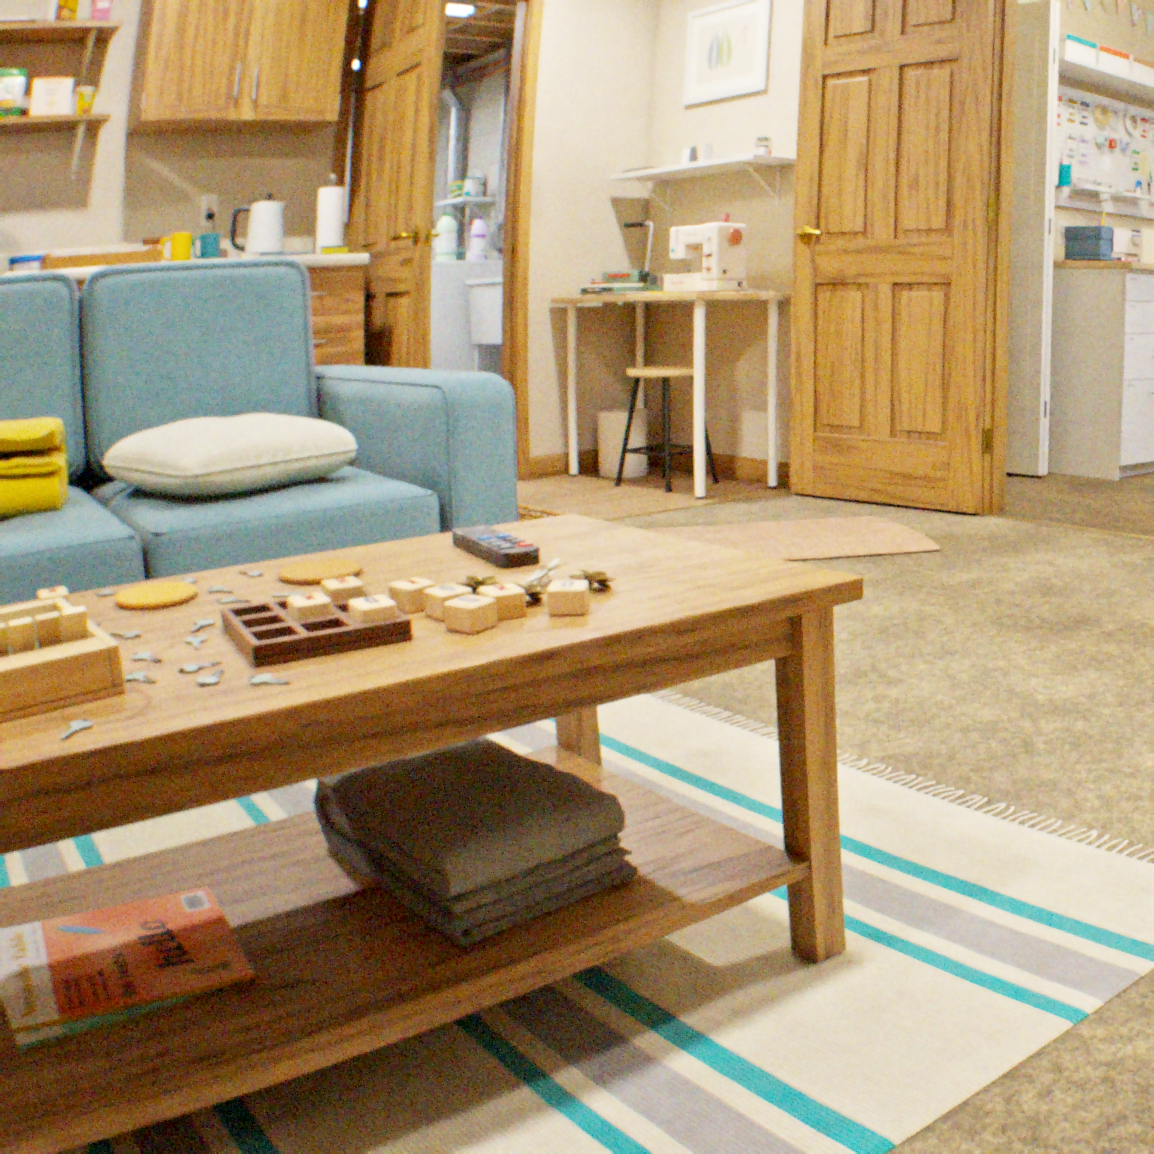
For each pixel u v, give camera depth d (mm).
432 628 972
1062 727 2117
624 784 1423
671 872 1200
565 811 1110
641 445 4943
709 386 5008
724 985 1215
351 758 827
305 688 785
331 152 3851
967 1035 1154
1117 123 5849
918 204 4140
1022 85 4942
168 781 690
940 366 4183
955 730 2085
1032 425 5130
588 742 1534
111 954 810
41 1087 602
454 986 922
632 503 4288
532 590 1079
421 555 1261
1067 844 1628
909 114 4111
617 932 1062
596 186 4911
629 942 1061
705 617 1081
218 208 3495
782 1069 1070
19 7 2606
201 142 3383
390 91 3642
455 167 6985
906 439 4293
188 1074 696
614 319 5097
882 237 4220
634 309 5179
